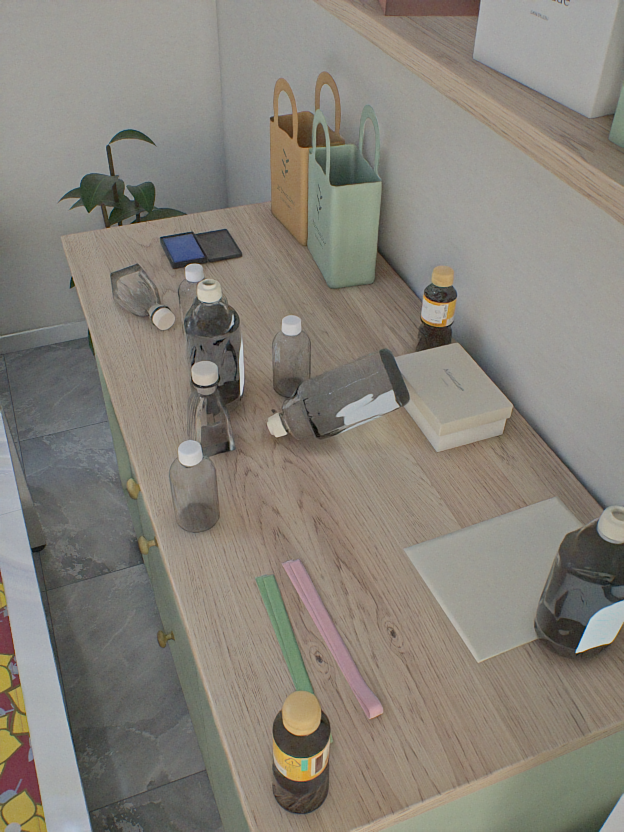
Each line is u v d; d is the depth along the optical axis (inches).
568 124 31.31
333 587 40.80
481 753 34.46
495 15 34.74
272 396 51.86
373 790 33.22
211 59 97.28
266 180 91.23
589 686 36.87
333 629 38.88
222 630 38.83
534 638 38.72
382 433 49.39
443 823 35.67
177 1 91.81
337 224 57.72
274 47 78.68
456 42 38.65
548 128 30.99
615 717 35.76
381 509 44.77
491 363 53.96
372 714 35.16
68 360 110.70
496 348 52.90
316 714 28.64
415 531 43.62
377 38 41.31
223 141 104.37
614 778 41.15
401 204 60.93
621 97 29.09
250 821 32.27
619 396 42.36
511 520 44.27
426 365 50.55
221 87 99.58
